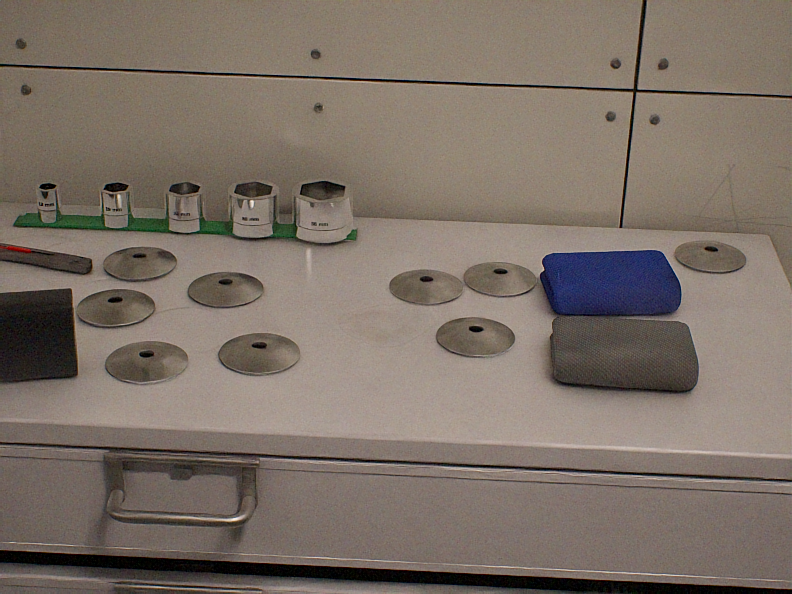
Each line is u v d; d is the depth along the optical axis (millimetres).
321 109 1296
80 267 1210
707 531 1038
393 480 1030
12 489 1049
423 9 1252
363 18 1258
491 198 1330
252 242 1277
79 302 1172
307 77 1290
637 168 1310
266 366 1082
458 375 1087
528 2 1245
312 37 1268
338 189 1292
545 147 1305
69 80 1297
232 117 1306
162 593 1086
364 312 1170
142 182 1339
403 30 1262
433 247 1277
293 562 1066
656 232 1316
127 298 1160
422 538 1052
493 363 1104
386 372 1088
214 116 1306
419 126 1301
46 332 1044
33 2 1266
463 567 1061
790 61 1258
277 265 1239
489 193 1328
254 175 1330
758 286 1227
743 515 1030
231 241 1278
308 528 1053
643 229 1321
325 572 1207
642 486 1022
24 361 1051
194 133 1314
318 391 1062
